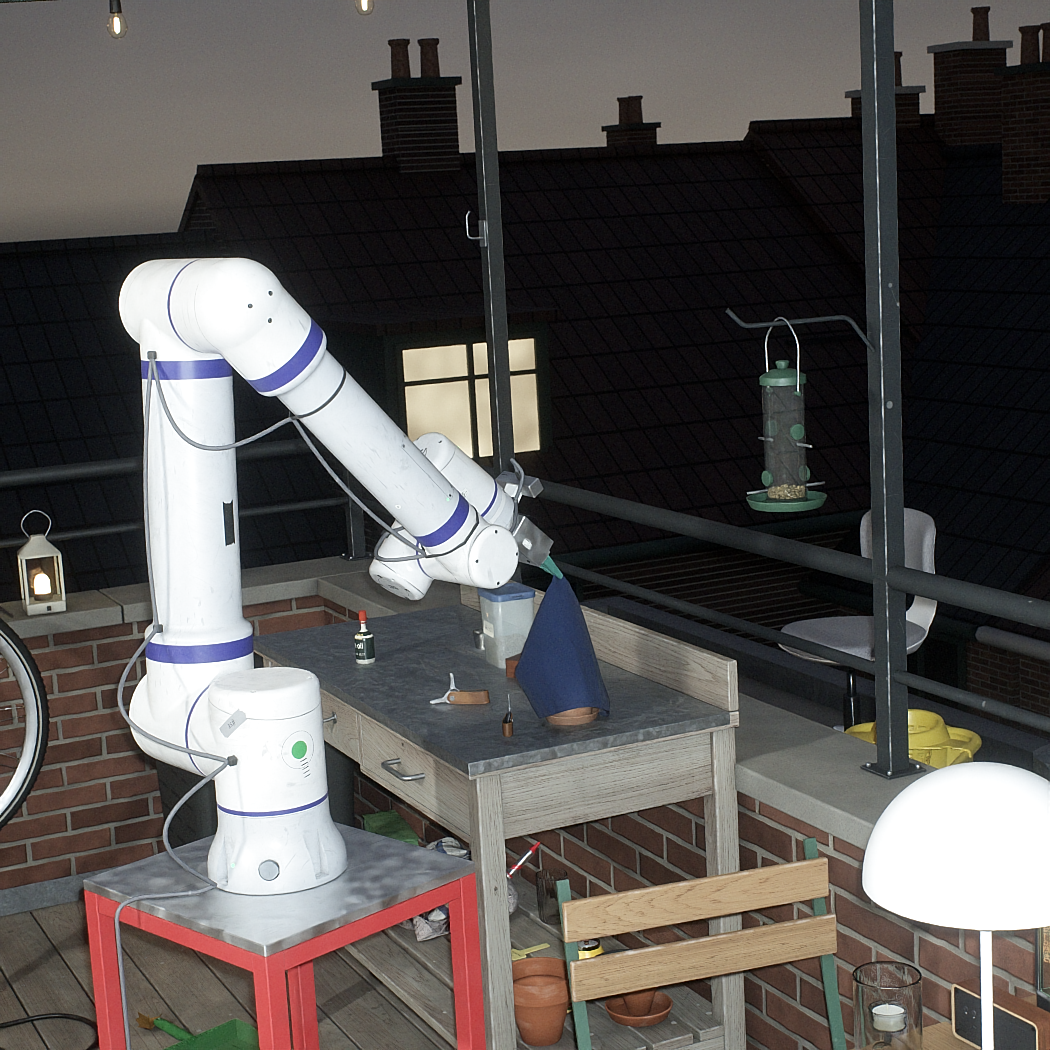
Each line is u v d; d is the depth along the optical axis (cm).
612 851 388.8
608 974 270.6
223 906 262.3
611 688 352.7
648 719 330.8
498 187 441.7
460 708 344.6
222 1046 414.7
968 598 300.6
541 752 316.9
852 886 312.2
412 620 418.8
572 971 268.9
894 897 199.1
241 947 251.0
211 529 275.4
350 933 258.2
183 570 275.3
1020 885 193.1
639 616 769.3
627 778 328.0
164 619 277.6
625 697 345.9
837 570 332.1
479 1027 277.8
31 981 456.8
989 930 205.2
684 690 345.9
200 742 270.8
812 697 663.7
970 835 195.6
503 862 318.2
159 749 281.5
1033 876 193.4
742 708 371.3
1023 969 275.4
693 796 334.5
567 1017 349.8
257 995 250.3
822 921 280.3
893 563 319.7
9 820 463.8
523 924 395.5
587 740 320.5
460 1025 277.8
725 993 341.8
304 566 542.1
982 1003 208.1
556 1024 337.6
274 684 266.9
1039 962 238.8
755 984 344.0
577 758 320.3
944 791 200.8
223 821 269.2
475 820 316.7
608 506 405.0
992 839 194.9
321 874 269.5
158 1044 418.3
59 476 508.3
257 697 263.0
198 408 272.4
